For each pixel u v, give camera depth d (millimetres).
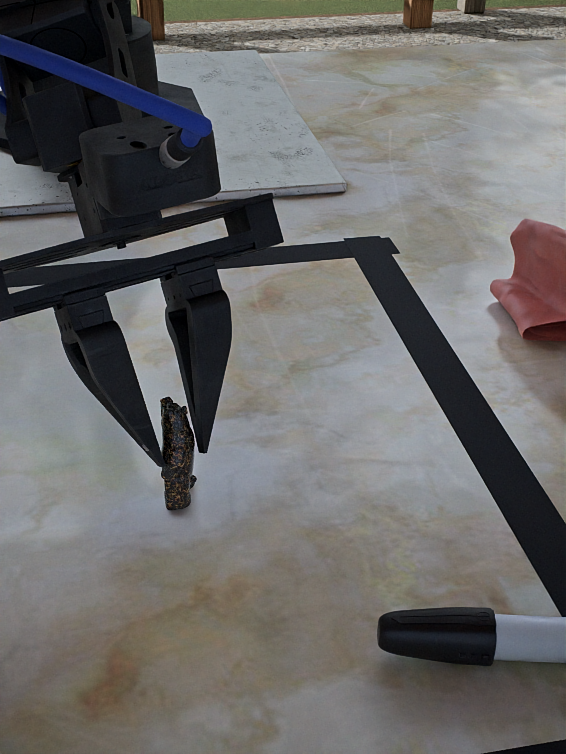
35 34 509
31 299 501
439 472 585
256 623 489
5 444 601
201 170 435
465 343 700
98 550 529
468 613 464
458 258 803
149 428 527
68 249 498
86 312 508
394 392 650
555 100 1112
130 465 587
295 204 882
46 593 504
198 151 431
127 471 582
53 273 774
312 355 685
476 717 447
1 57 518
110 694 454
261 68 1161
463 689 459
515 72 1191
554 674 466
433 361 680
